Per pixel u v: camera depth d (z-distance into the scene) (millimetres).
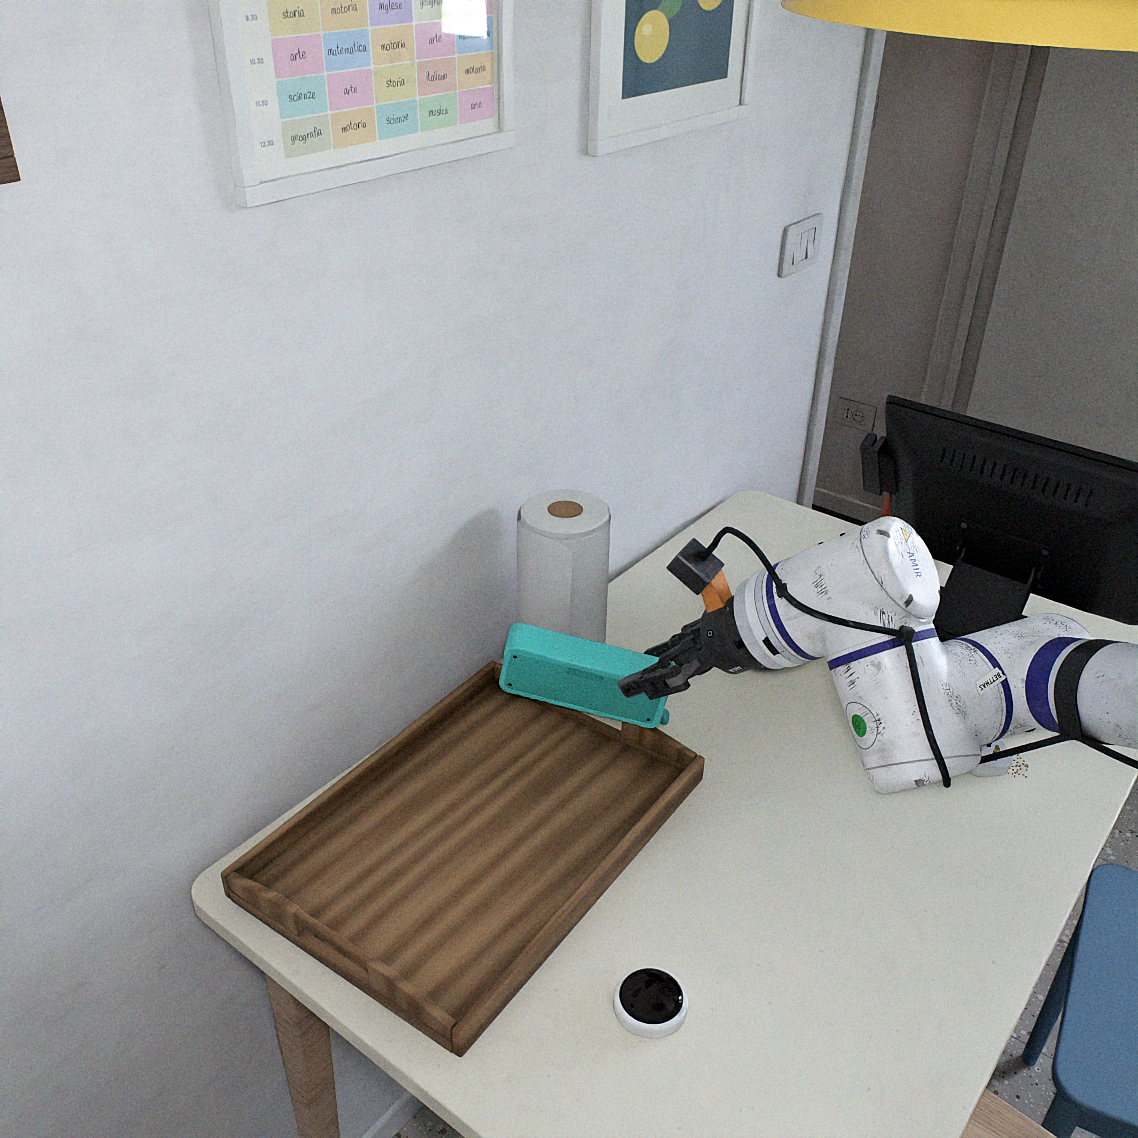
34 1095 1030
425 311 1083
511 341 1208
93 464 849
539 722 1270
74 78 736
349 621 1154
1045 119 2358
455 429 1184
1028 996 978
